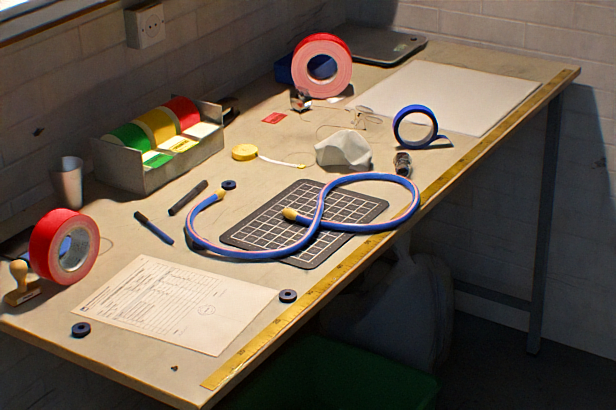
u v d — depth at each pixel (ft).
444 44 9.422
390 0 9.822
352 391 9.412
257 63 9.109
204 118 7.608
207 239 6.420
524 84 8.479
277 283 6.002
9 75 6.767
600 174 9.322
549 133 9.038
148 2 7.623
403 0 9.742
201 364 5.350
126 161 6.958
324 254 6.244
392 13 9.868
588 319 10.028
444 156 7.388
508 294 10.449
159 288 5.995
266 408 9.068
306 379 9.563
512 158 9.773
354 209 6.725
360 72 8.889
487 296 10.167
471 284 10.291
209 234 6.533
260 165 7.372
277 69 8.671
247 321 5.669
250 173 7.267
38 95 7.023
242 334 5.570
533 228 9.959
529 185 9.788
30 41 6.848
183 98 7.545
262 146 7.651
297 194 6.938
